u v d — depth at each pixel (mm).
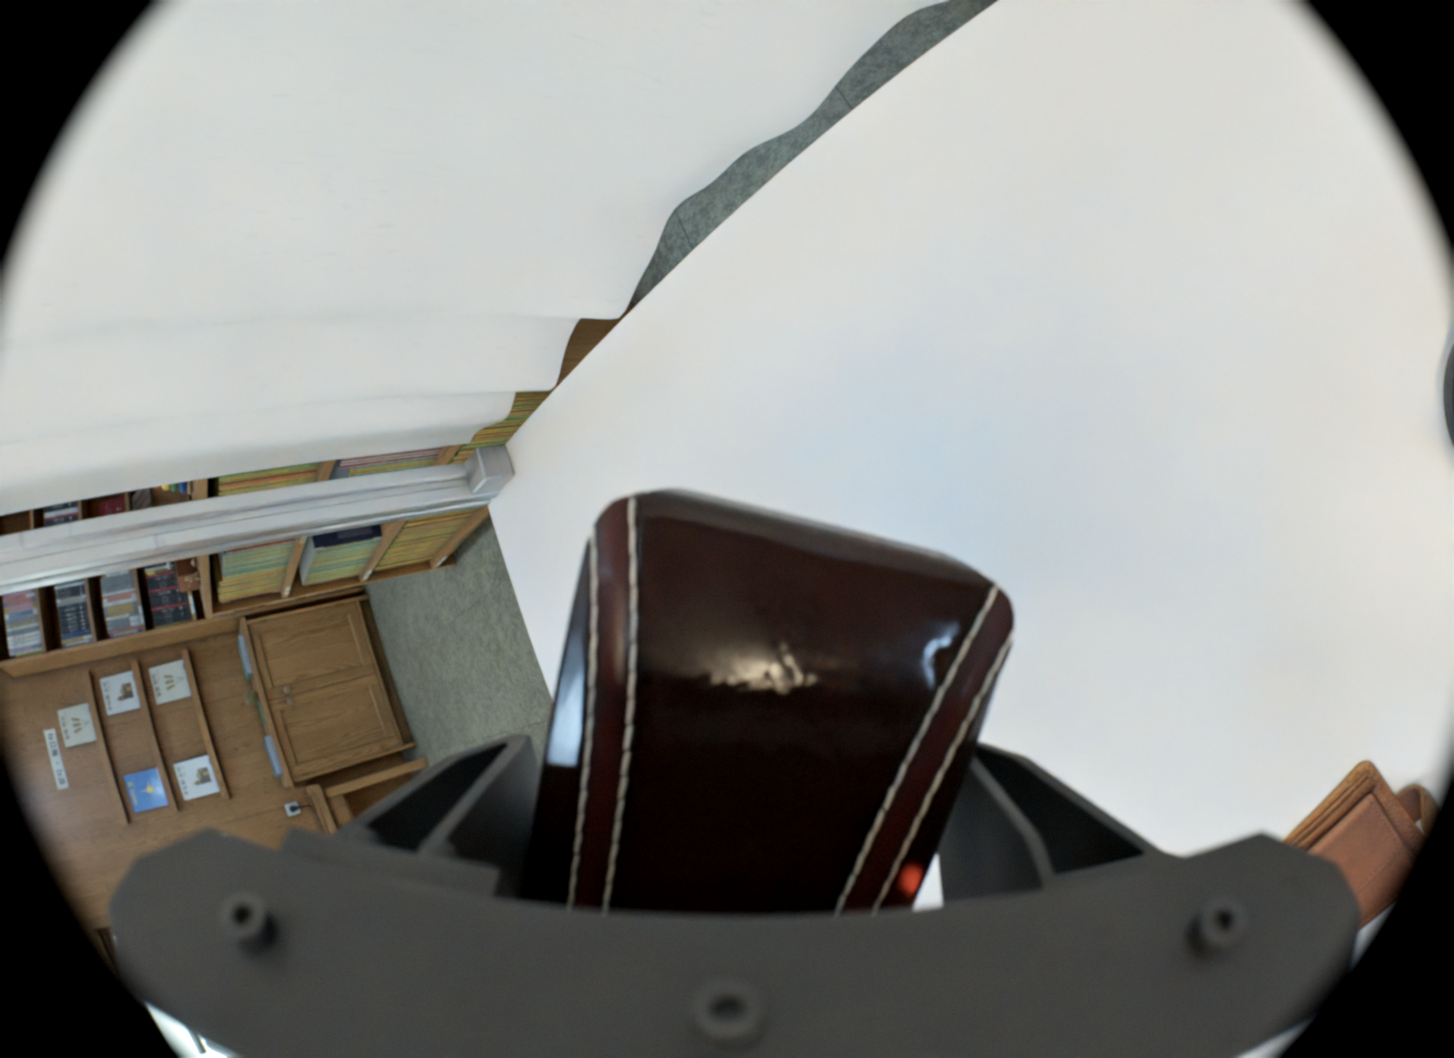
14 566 241
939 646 90
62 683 2051
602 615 92
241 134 174
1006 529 262
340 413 399
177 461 340
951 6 871
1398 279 134
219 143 172
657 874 92
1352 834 155
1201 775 210
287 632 2814
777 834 90
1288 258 165
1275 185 162
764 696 90
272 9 127
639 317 392
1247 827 194
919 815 89
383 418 427
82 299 170
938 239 262
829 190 293
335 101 185
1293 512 179
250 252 220
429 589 2547
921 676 90
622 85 239
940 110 248
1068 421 238
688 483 383
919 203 264
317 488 425
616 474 425
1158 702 223
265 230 218
